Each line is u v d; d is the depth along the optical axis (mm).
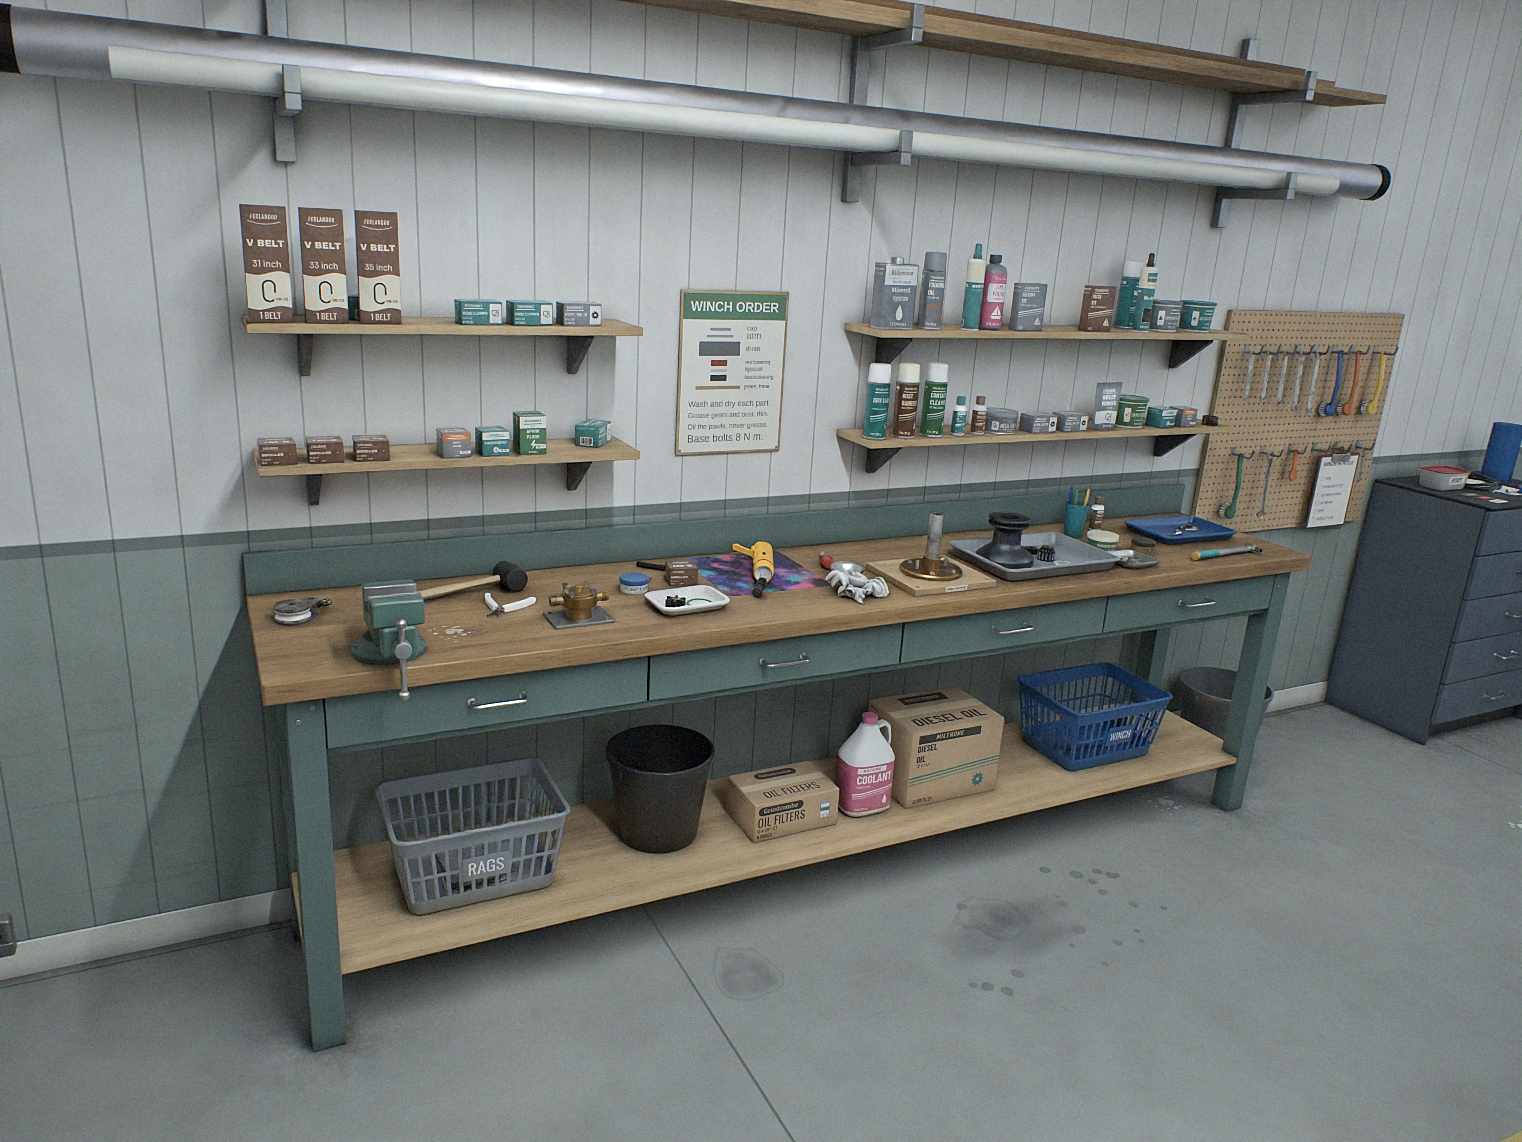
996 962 2869
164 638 2536
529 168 2592
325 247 2285
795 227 2941
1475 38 3900
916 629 2851
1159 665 3963
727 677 2630
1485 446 4659
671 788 2815
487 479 2767
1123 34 3229
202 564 2526
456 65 2320
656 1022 2583
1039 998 2744
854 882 3178
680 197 2776
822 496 3232
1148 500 3811
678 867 2845
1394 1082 2538
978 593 2899
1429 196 4037
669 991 2688
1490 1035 2711
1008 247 3268
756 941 2893
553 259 2679
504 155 2559
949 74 3013
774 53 2775
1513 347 4541
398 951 2465
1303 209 3768
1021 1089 2449
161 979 2624
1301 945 3016
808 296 3019
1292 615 4405
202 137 2283
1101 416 3397
